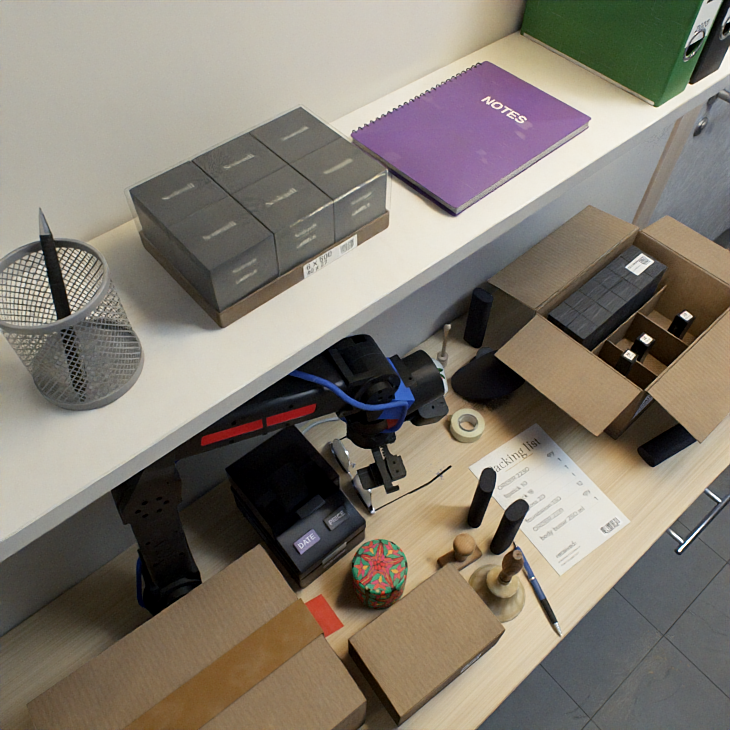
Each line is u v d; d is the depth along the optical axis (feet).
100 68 1.692
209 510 3.369
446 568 2.950
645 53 2.324
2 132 1.633
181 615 2.560
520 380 3.760
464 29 2.509
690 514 6.375
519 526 3.058
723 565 6.087
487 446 3.595
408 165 2.139
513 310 4.159
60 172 1.799
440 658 2.732
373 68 2.324
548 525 3.330
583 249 3.816
